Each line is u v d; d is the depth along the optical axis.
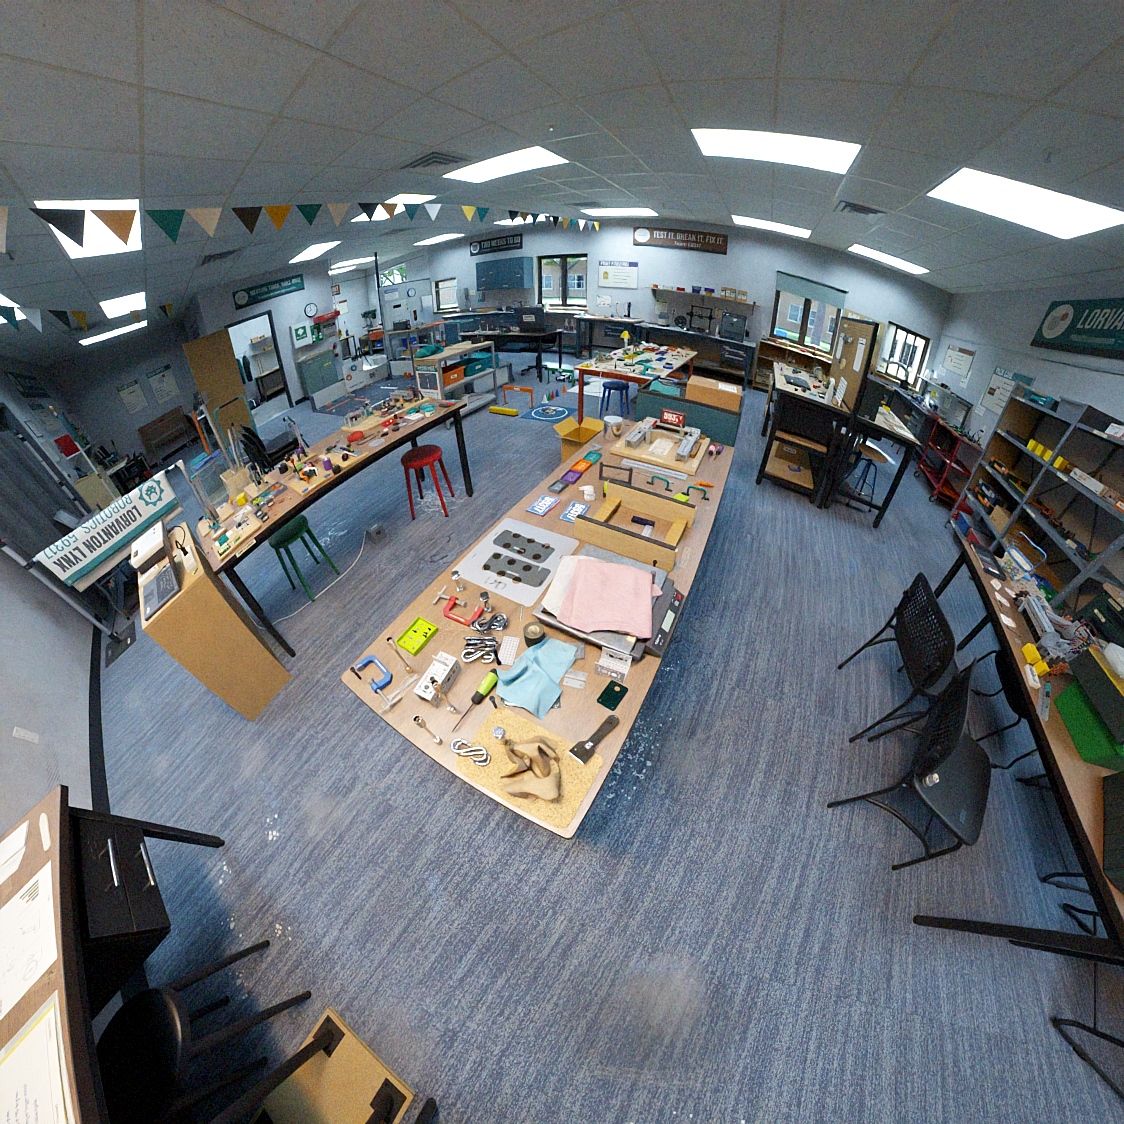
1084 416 0.820
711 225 4.081
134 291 1.529
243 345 5.317
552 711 0.736
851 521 2.545
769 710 1.408
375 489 2.791
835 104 0.649
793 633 1.732
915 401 3.485
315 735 1.224
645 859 0.958
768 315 4.681
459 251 6.198
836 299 3.853
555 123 1.315
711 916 0.744
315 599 1.853
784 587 1.993
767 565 2.141
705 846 0.975
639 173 2.290
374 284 7.661
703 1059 0.348
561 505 1.312
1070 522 1.090
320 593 1.885
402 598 1.906
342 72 0.531
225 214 1.241
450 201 3.001
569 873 0.922
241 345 5.266
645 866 0.936
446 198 2.841
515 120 1.240
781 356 5.004
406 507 2.579
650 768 1.252
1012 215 0.712
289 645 1.578
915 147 0.680
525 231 5.414
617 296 5.699
